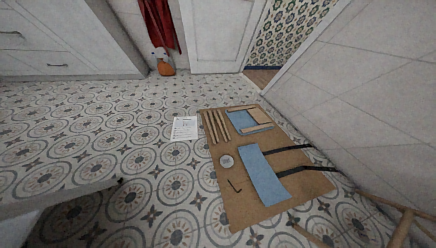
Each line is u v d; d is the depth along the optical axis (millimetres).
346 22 468
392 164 431
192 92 1070
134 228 376
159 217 401
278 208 450
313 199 491
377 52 410
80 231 360
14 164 482
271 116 907
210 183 499
